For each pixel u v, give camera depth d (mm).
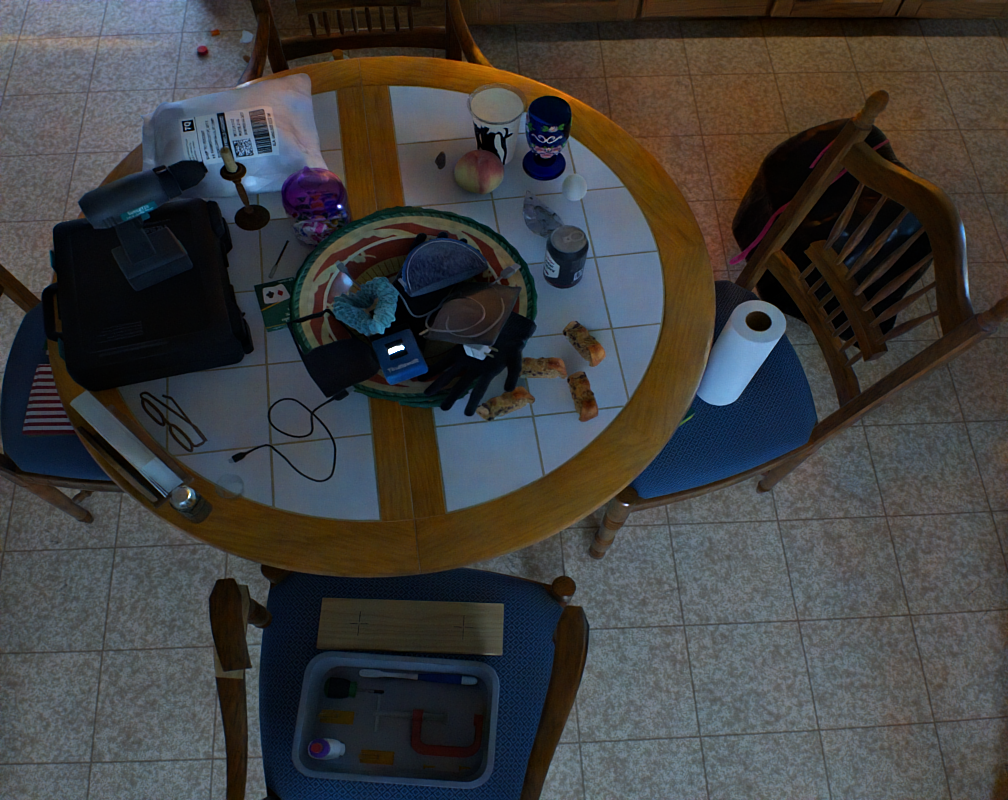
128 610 2037
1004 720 1953
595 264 1560
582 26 2836
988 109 2713
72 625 2021
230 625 1358
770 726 1946
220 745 1917
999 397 2293
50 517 2129
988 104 2722
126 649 2000
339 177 1633
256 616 1465
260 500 1367
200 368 1446
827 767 1910
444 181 1633
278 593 1579
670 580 2080
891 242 2102
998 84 2759
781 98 2717
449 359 1391
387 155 1656
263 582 2068
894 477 2196
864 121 1463
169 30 2812
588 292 1534
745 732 1940
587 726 1942
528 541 1348
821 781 1898
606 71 2756
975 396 2293
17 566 2077
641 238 1583
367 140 1671
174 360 1401
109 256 1454
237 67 2746
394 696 1497
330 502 1367
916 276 2252
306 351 1396
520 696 1504
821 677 1991
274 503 1367
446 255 1448
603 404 1443
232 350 1416
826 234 2155
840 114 2693
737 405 1737
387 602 1547
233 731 1308
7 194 2533
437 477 1386
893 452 2225
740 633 2031
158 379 1454
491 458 1401
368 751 1454
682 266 1559
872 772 1906
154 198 1279
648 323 1510
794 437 1720
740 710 1959
